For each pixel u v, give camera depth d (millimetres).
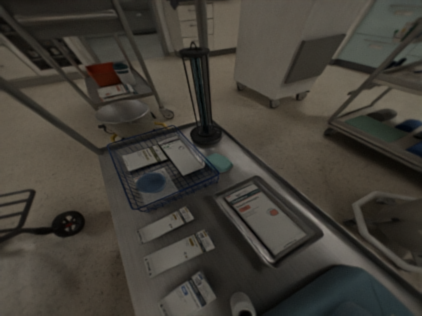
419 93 655
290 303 330
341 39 1002
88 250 680
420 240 511
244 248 433
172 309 335
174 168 630
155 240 451
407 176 905
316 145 1094
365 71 1952
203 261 415
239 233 460
